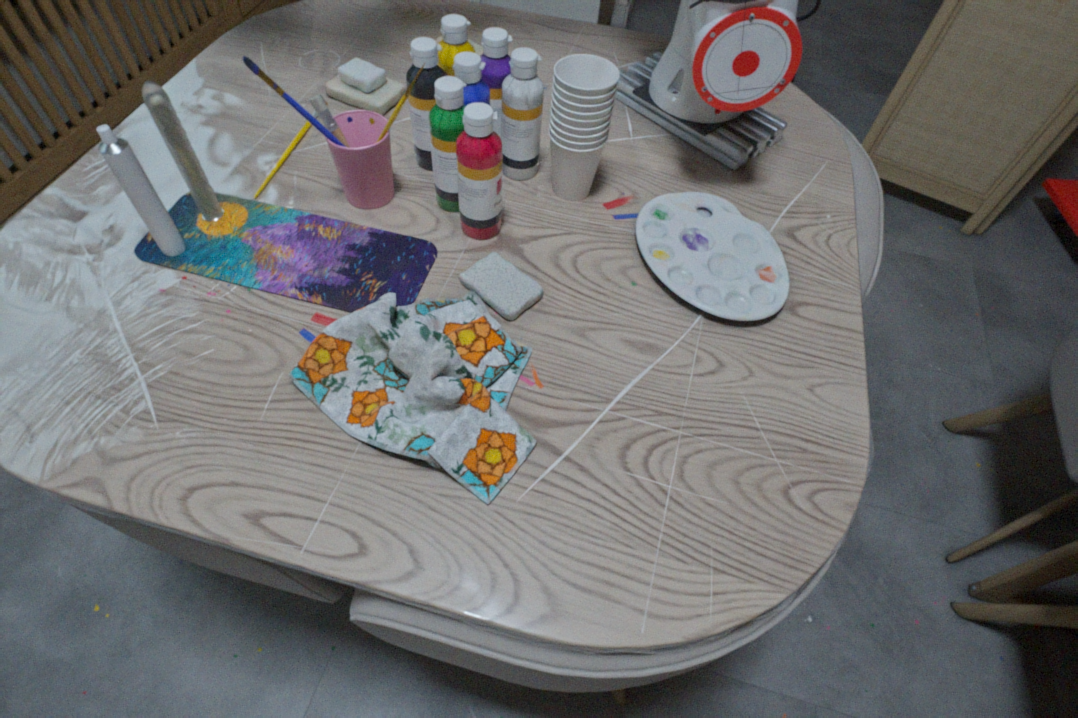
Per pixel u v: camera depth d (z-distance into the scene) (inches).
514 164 31.93
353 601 23.33
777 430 24.56
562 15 88.29
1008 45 61.94
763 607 20.55
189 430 23.43
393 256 29.03
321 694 44.51
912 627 48.99
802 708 45.32
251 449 23.10
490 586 20.56
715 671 46.51
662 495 22.73
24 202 66.51
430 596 20.30
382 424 22.85
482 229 29.46
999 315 68.94
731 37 25.60
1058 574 43.72
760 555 21.58
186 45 82.36
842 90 94.76
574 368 25.88
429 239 29.97
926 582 51.12
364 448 23.31
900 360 64.60
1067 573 43.26
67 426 23.32
